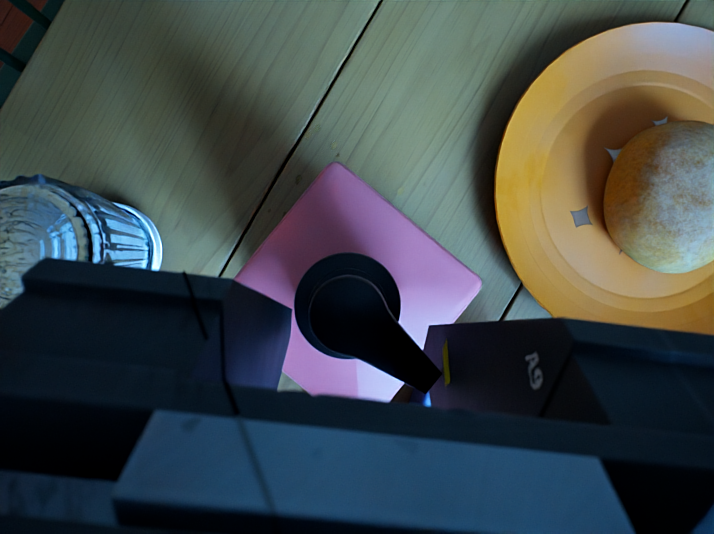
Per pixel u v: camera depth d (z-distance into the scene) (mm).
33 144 297
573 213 300
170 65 298
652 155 265
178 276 61
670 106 301
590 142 300
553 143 299
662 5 306
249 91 300
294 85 301
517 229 292
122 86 298
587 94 298
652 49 293
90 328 53
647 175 264
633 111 301
